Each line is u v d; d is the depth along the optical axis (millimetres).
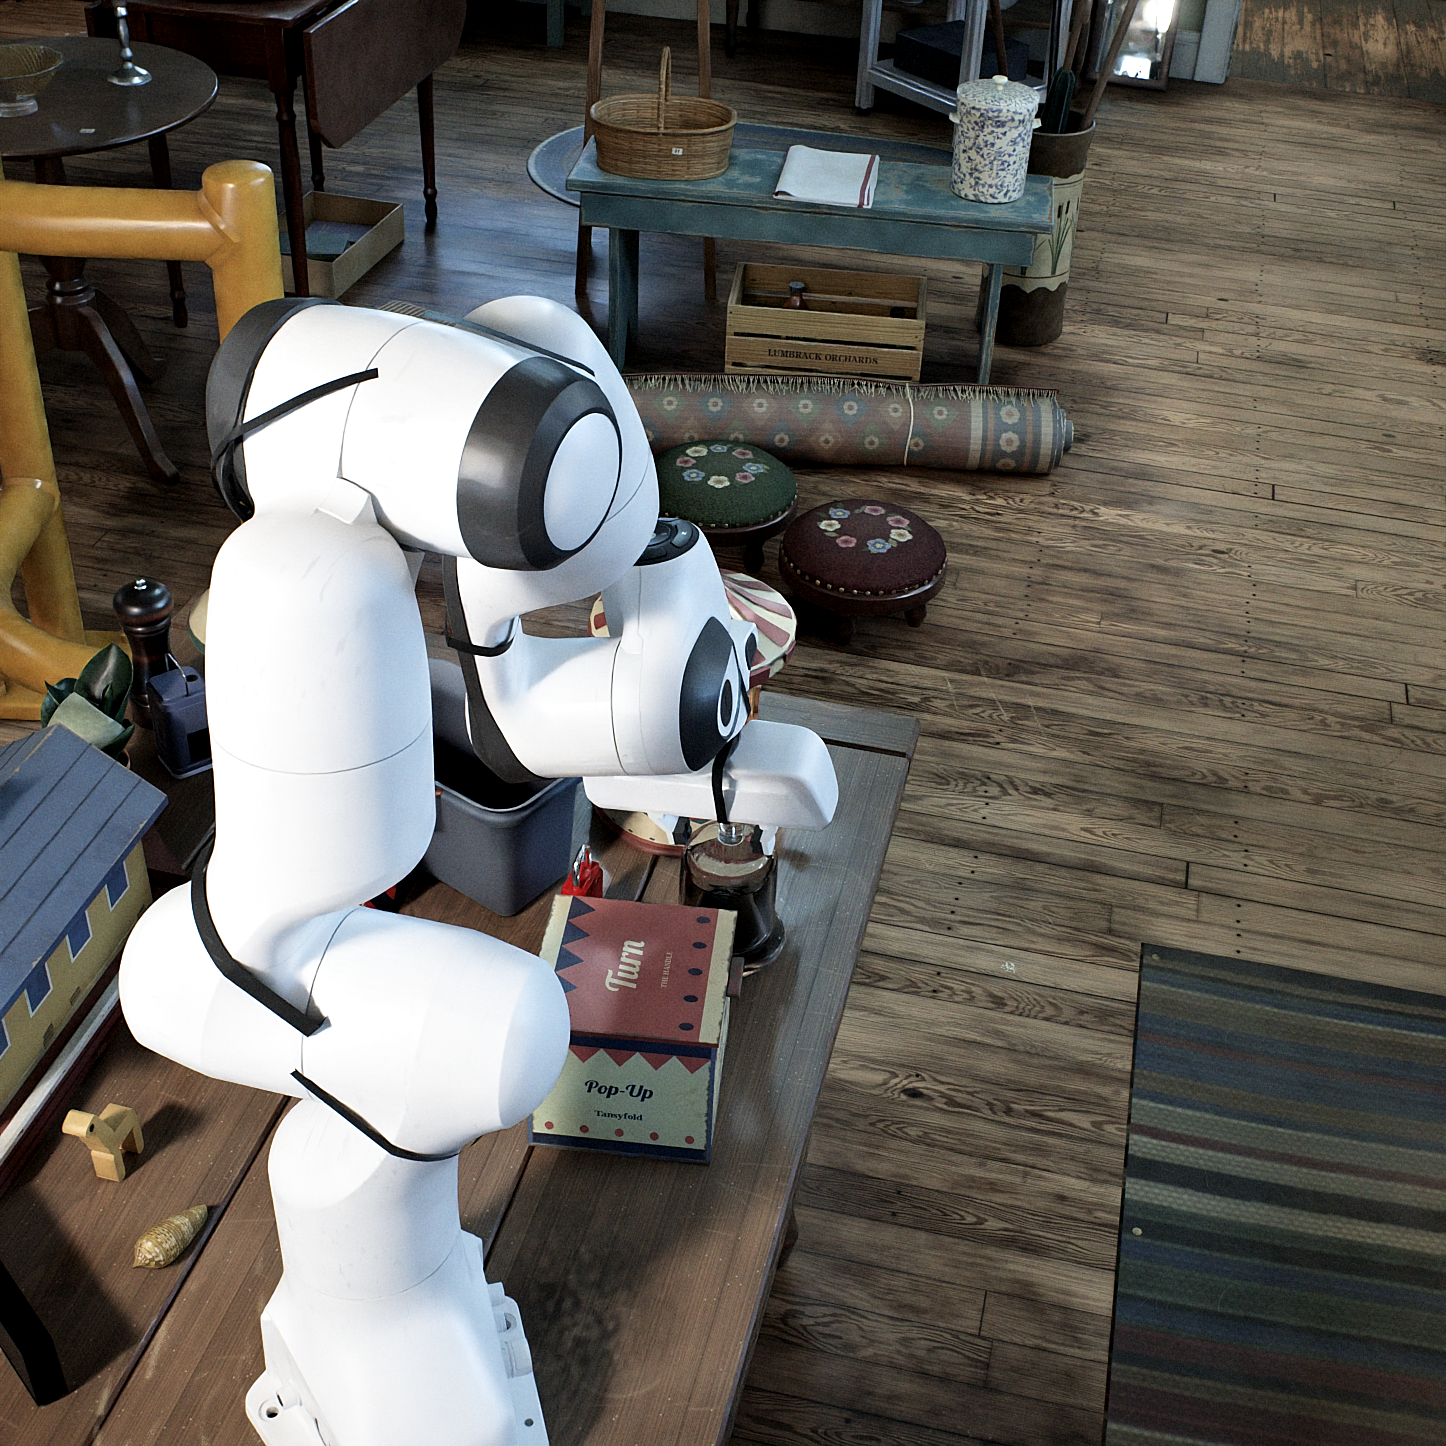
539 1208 1358
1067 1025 2595
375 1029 989
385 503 897
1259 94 5975
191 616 1771
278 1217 1115
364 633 877
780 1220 1361
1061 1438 2077
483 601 1134
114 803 1455
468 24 6187
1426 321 4589
